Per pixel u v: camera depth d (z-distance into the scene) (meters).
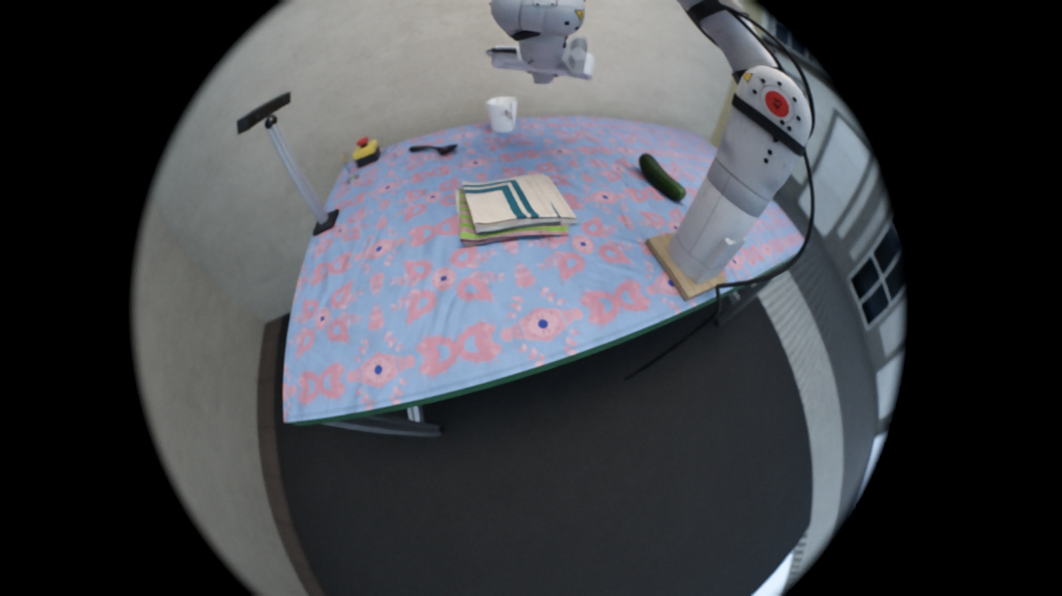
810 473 0.446
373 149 0.510
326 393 0.243
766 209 0.486
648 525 0.634
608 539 0.626
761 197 0.155
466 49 0.454
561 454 0.826
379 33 0.289
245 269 0.717
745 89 0.084
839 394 0.691
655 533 0.607
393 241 0.367
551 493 0.749
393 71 0.440
